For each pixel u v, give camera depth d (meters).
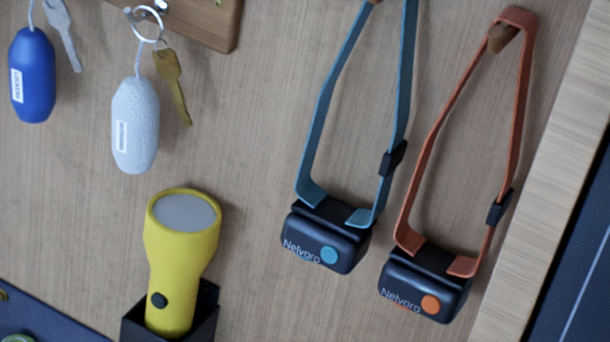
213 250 0.812
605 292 0.385
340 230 0.735
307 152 0.734
